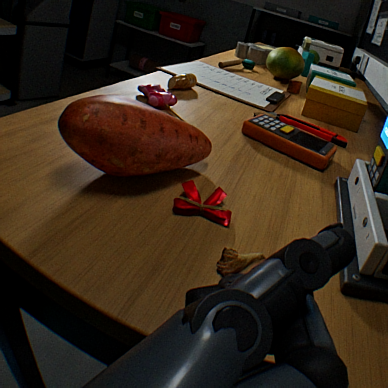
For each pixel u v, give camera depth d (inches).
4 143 10.78
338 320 7.63
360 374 5.63
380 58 56.56
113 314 5.94
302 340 2.49
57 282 6.14
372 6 73.10
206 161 16.11
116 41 129.85
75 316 10.13
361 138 26.89
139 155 11.22
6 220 7.23
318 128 25.48
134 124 11.36
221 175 15.16
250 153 18.60
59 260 6.87
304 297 2.99
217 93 28.71
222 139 19.44
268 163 17.93
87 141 10.18
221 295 2.52
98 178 11.52
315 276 3.20
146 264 8.14
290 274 3.08
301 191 15.63
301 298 2.95
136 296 6.81
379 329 7.35
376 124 32.81
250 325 2.33
